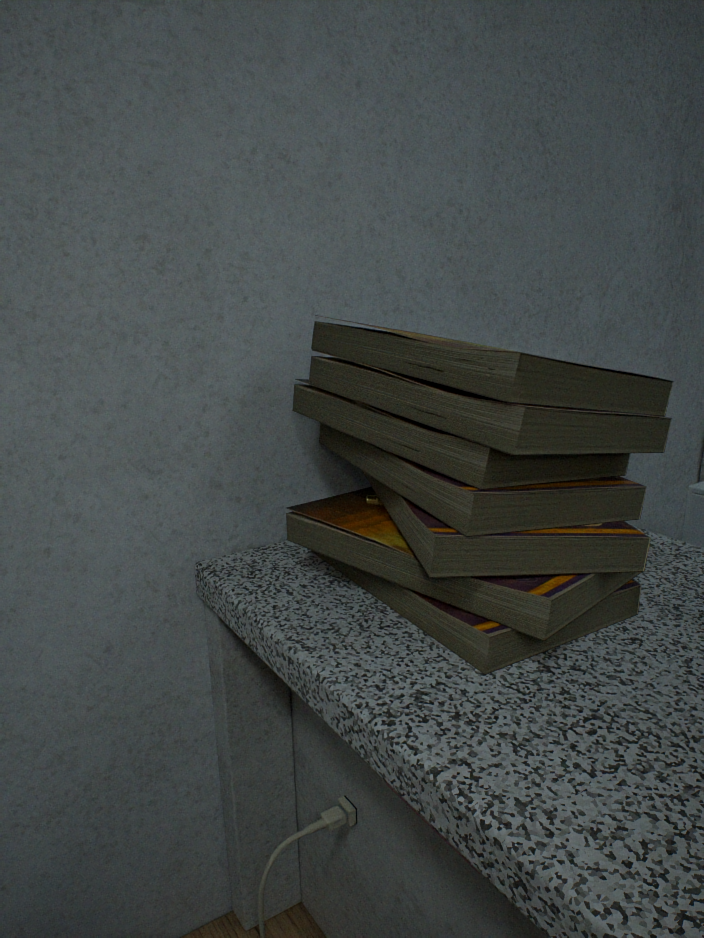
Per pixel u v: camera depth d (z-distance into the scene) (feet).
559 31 1.685
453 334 1.701
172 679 1.465
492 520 0.973
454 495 0.988
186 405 1.352
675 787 0.751
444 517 1.015
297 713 1.532
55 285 1.170
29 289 1.148
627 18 1.813
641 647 1.052
